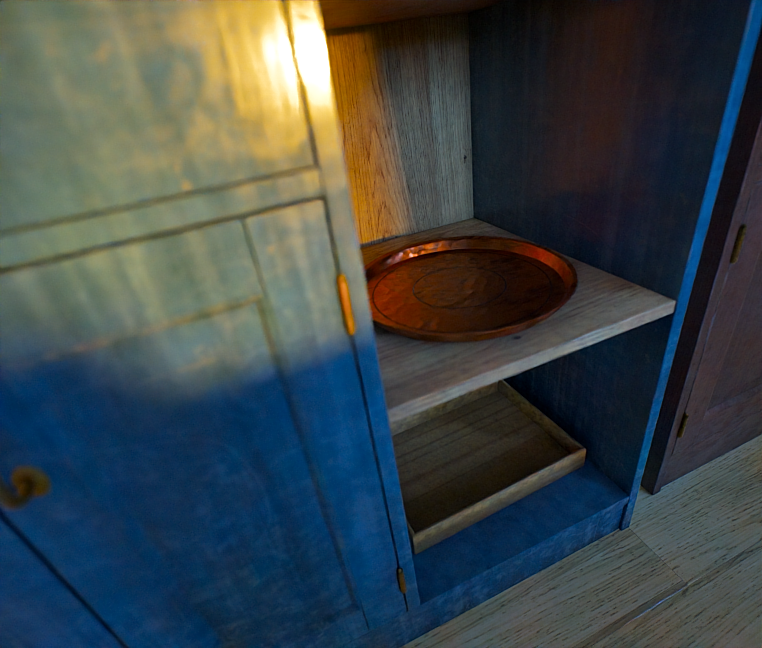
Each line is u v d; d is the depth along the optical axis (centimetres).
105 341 30.5
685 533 76.9
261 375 37.1
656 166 51.5
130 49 24.1
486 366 48.1
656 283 56.3
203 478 39.0
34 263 27.3
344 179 31.8
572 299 58.0
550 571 74.5
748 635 63.1
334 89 72.1
